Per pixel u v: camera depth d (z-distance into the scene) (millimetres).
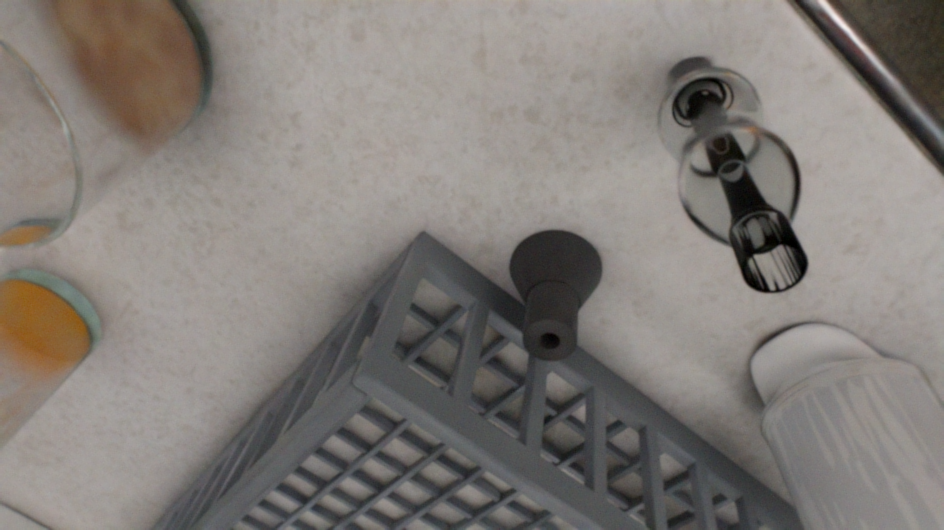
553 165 258
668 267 276
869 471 230
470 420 226
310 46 247
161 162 289
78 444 428
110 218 312
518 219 275
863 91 223
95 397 395
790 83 225
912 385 252
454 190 272
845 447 241
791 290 272
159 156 287
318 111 262
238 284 322
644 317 293
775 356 284
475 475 361
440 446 354
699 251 269
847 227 252
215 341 349
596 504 240
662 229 266
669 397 318
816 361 272
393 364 219
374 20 237
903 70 1050
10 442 440
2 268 344
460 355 248
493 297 286
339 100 258
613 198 262
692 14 218
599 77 236
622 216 266
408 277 255
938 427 237
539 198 268
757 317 283
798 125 233
